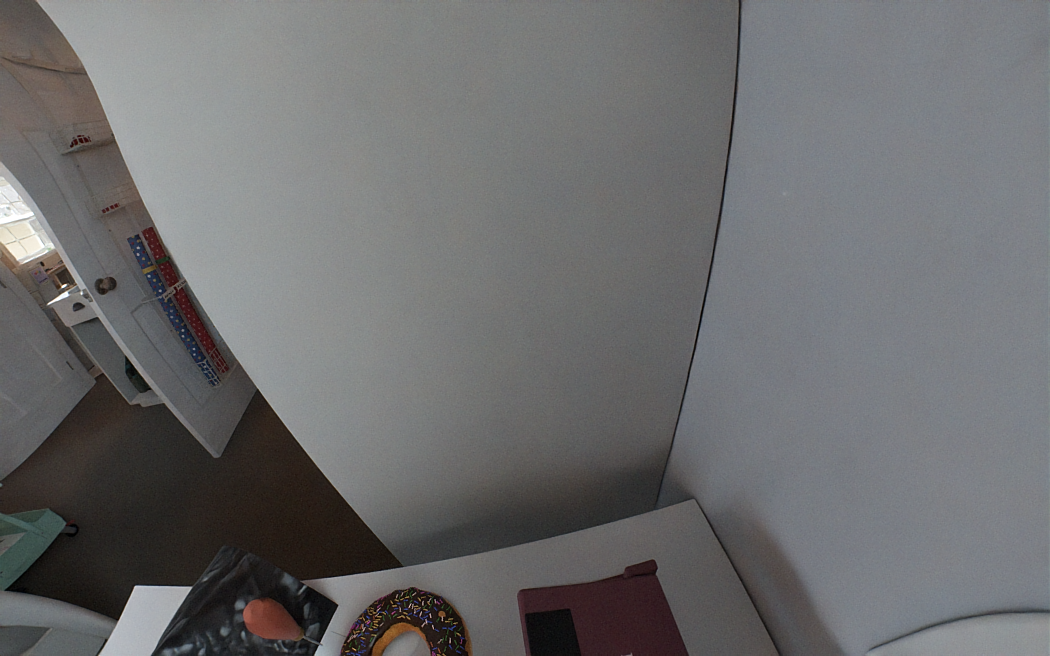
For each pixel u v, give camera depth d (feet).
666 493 1.282
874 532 0.432
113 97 0.394
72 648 2.389
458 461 1.009
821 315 0.509
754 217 0.615
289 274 0.624
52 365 5.983
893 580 0.387
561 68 0.515
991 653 0.261
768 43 0.465
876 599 0.414
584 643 0.580
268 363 0.720
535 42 0.489
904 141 0.312
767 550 0.716
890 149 0.335
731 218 0.680
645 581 0.717
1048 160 0.195
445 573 0.954
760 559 0.745
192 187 0.506
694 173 0.647
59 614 2.188
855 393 0.463
